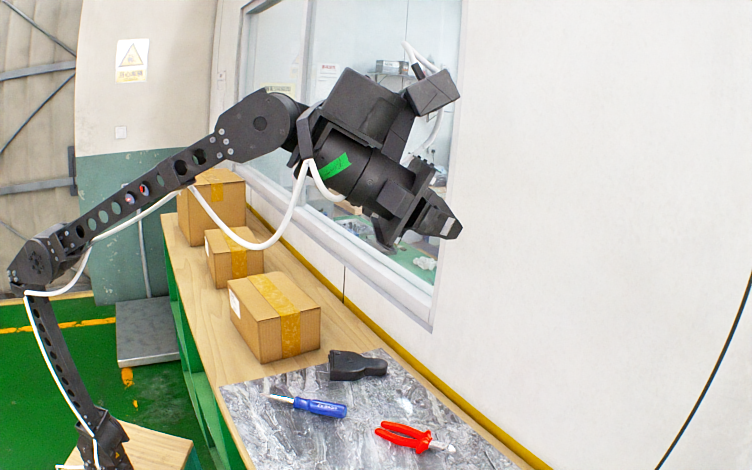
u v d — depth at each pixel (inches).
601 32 18.81
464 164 30.15
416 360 37.63
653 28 15.87
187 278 50.31
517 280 26.77
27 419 57.99
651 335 18.08
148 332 97.55
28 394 65.20
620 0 17.14
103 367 83.97
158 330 99.34
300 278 53.79
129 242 111.40
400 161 17.79
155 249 116.64
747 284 12.87
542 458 24.76
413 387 34.57
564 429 23.24
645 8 15.93
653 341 17.94
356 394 33.25
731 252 13.77
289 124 15.43
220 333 39.79
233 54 86.50
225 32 93.85
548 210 24.12
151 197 16.95
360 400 32.54
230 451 36.08
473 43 27.61
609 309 20.61
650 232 18.11
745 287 12.98
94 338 94.13
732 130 13.09
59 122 98.55
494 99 26.82
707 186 14.84
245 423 28.34
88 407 22.21
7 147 89.01
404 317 38.71
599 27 18.84
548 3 21.46
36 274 17.40
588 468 21.13
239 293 38.75
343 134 16.36
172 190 16.81
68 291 111.78
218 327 40.78
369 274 45.04
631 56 17.53
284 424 28.89
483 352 30.00
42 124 95.14
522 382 26.65
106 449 22.03
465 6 28.58
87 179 99.14
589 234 21.64
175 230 66.15
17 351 77.61
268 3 70.52
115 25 90.11
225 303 45.65
